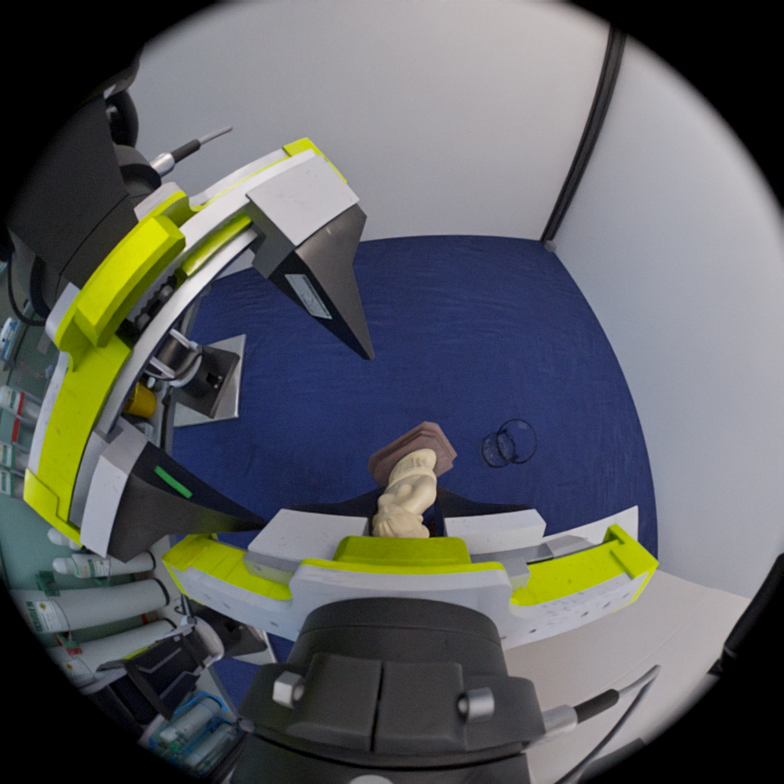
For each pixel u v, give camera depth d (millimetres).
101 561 486
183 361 361
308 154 63
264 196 57
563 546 282
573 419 414
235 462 396
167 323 57
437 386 442
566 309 513
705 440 208
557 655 89
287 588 61
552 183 415
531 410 423
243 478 386
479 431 412
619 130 151
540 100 195
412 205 507
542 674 76
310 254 76
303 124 265
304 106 225
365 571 50
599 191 327
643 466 367
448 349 469
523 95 195
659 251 246
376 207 502
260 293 538
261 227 67
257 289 545
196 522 62
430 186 457
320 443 409
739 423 121
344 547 57
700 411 224
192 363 353
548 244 583
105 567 491
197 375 373
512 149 342
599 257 431
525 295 524
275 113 221
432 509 369
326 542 74
